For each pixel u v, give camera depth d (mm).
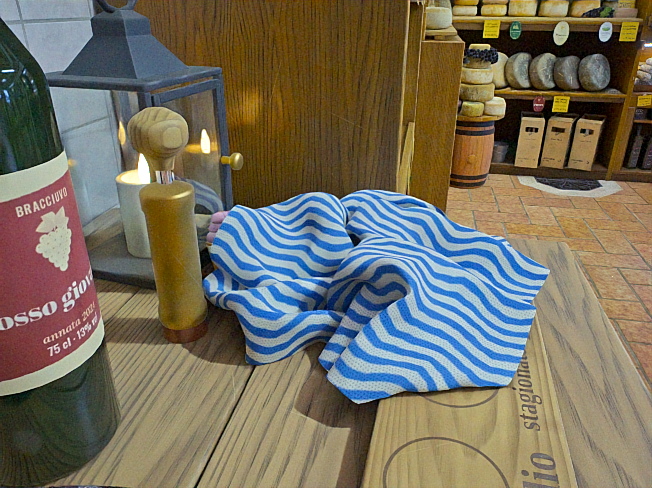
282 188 604
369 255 351
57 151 224
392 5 500
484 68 3139
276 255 431
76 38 523
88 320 253
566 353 361
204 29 542
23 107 201
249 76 555
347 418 303
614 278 2306
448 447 259
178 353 358
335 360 338
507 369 306
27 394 235
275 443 286
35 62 214
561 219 2932
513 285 402
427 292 340
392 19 506
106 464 272
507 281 406
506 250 416
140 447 283
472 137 3228
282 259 432
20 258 213
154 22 549
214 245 415
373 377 296
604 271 2365
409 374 294
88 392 259
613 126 3504
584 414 307
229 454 279
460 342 323
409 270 329
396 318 315
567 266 480
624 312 2053
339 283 360
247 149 591
